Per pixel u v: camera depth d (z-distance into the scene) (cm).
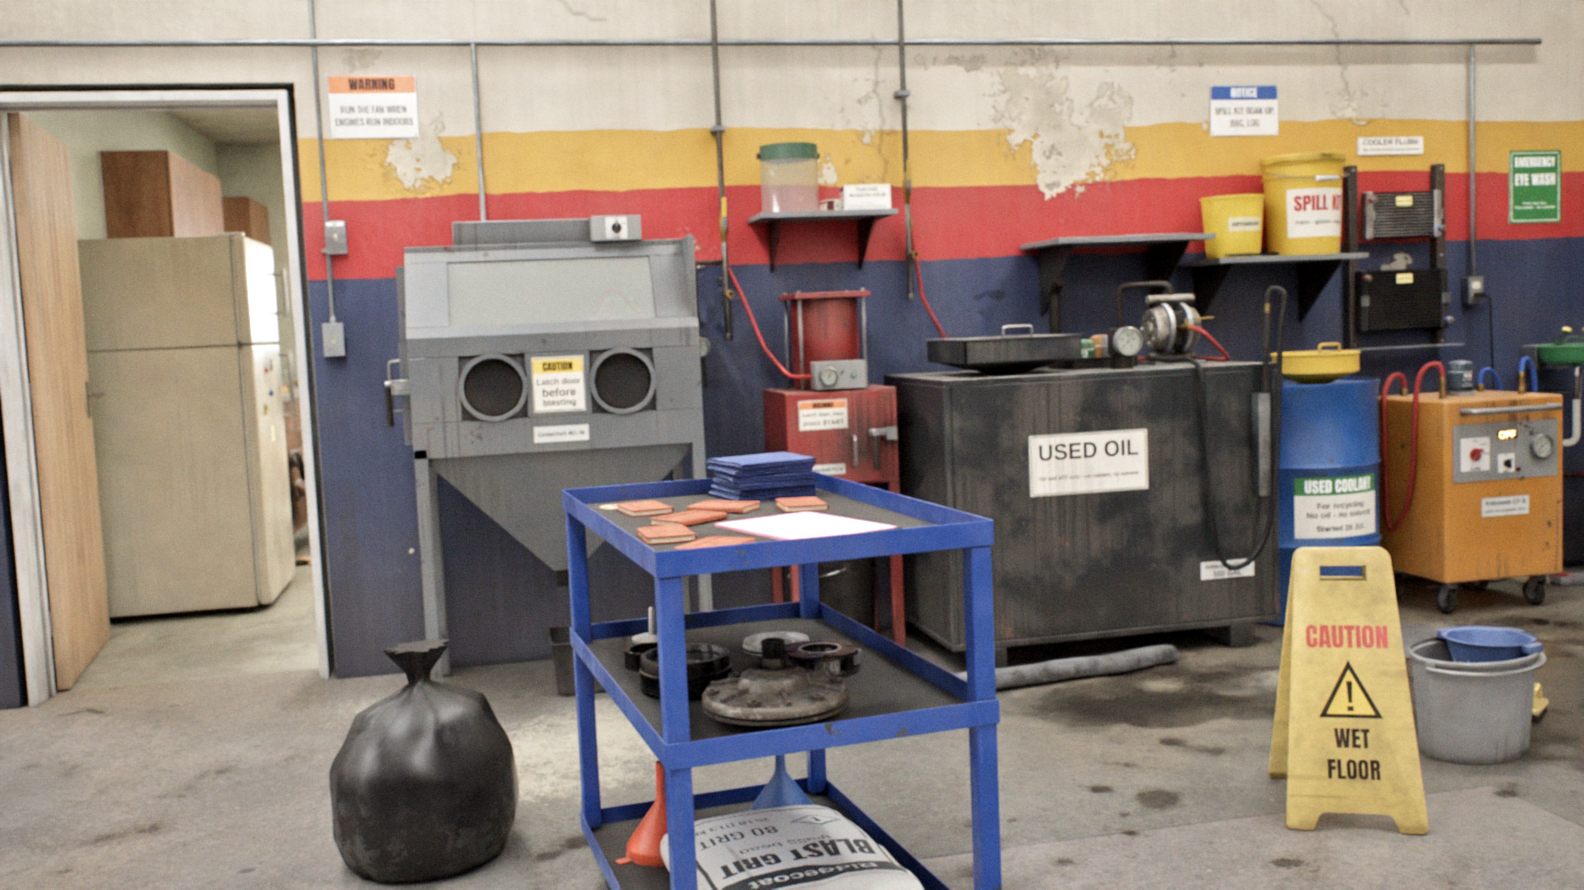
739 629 294.0
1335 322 558.4
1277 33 544.1
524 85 485.5
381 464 484.4
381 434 483.7
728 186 503.0
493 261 437.1
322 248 475.3
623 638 290.3
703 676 239.9
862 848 240.7
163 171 665.1
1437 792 327.9
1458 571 503.6
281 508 655.3
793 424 468.9
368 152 476.2
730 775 363.2
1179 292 543.2
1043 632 459.3
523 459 430.7
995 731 220.7
